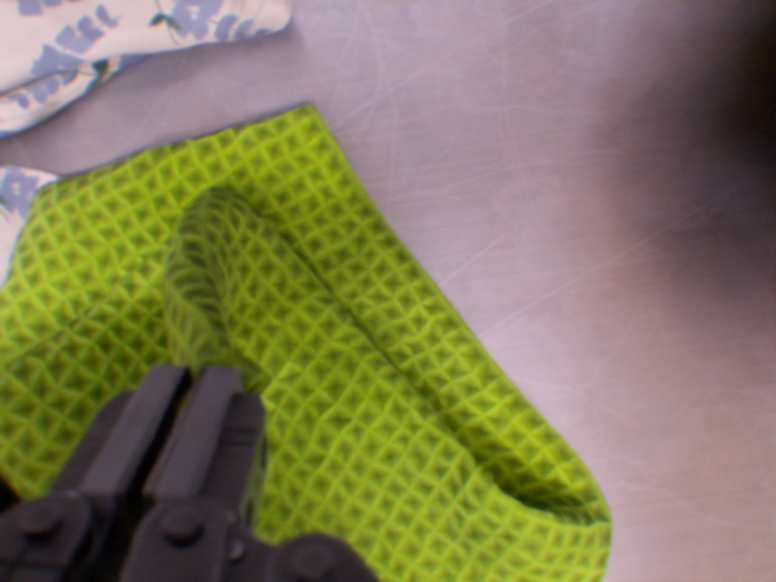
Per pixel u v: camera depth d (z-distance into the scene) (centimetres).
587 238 21.7
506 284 21.6
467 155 22.3
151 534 8.4
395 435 19.3
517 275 21.6
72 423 18.9
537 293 21.5
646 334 21.1
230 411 11.7
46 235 20.8
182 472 9.7
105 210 20.8
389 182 22.3
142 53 21.4
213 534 8.5
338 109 22.7
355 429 19.5
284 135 21.0
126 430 10.5
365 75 22.9
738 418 20.6
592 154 22.1
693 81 22.3
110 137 23.0
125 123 23.0
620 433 20.7
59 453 18.7
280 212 21.6
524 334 21.3
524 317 21.4
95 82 22.8
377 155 22.4
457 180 22.2
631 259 21.5
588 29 22.8
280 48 23.2
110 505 9.3
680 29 22.6
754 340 20.9
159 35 21.0
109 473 9.6
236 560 8.7
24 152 23.0
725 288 21.2
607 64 22.6
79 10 20.7
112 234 21.0
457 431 20.6
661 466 20.5
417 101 22.7
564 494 20.0
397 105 22.7
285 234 21.8
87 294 21.0
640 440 20.6
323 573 7.9
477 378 20.8
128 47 21.0
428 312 21.2
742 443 20.5
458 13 23.1
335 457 19.6
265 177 21.2
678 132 22.1
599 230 21.7
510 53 22.8
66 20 20.6
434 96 22.7
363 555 19.9
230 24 21.7
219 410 11.1
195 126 22.9
